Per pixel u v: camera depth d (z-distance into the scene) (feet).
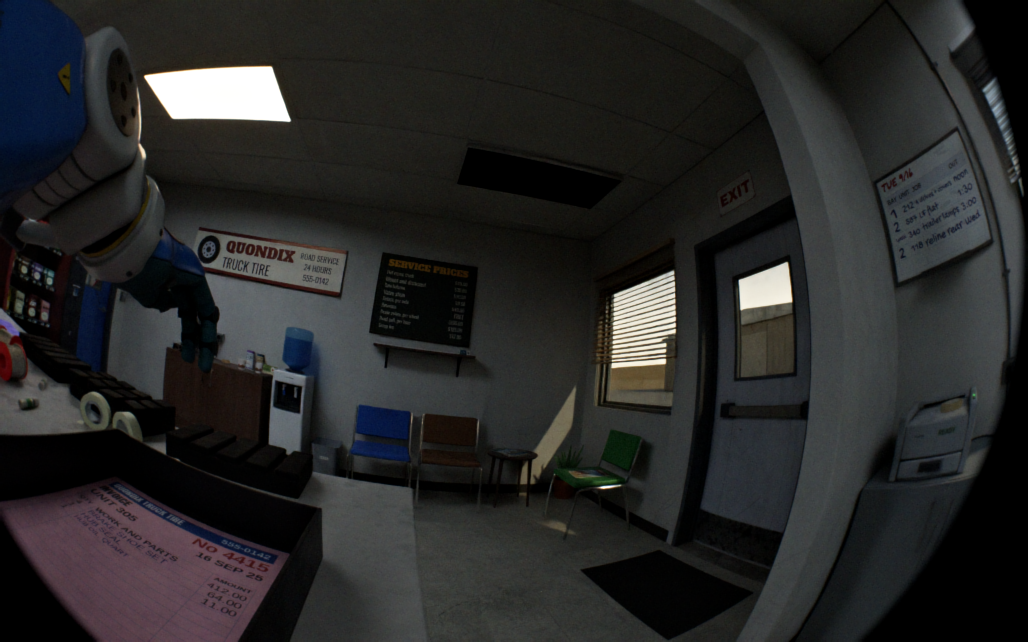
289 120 7.307
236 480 1.096
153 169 9.613
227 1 3.967
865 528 1.042
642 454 7.689
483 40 5.252
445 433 10.030
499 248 12.434
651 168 8.164
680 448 6.436
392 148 8.594
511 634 2.941
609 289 11.697
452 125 7.584
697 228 7.451
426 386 10.723
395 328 11.010
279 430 8.395
